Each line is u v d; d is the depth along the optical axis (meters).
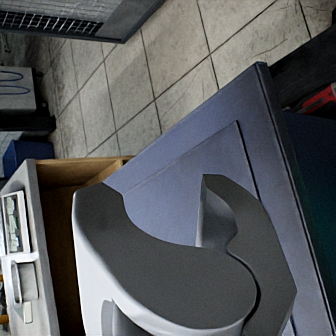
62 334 2.190
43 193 2.349
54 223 2.334
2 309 7.674
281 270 0.163
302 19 1.684
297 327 0.333
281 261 0.167
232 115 0.386
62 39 4.082
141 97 2.831
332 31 0.564
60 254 2.304
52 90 4.413
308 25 1.662
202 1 2.223
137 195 0.542
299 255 0.328
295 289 0.154
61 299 2.239
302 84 0.613
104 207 0.201
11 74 4.430
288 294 0.152
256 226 0.187
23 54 5.350
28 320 1.849
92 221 0.189
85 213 0.196
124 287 0.153
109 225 0.185
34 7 2.611
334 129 0.435
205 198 0.227
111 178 0.611
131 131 2.977
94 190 0.222
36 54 4.854
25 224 1.776
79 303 2.282
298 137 0.389
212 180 0.234
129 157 2.071
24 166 1.804
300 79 0.616
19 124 4.185
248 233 0.182
